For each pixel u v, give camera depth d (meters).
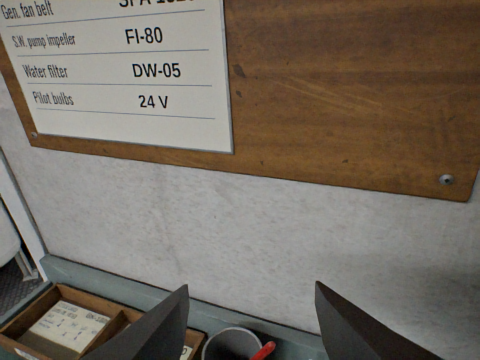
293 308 0.404
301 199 0.322
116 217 0.456
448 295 0.310
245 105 0.280
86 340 0.485
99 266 0.542
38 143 0.419
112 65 0.312
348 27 0.222
